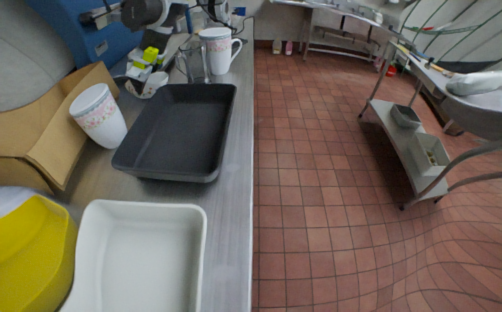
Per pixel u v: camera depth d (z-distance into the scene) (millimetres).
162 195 254
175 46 562
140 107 385
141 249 203
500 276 761
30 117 258
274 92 1980
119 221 222
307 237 1051
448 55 2120
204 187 262
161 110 356
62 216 208
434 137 1055
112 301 155
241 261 202
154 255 200
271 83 2102
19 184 216
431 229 968
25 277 153
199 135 320
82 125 234
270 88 2032
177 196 253
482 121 583
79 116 217
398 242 977
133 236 213
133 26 206
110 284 170
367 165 1370
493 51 1954
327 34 2323
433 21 1792
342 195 1215
